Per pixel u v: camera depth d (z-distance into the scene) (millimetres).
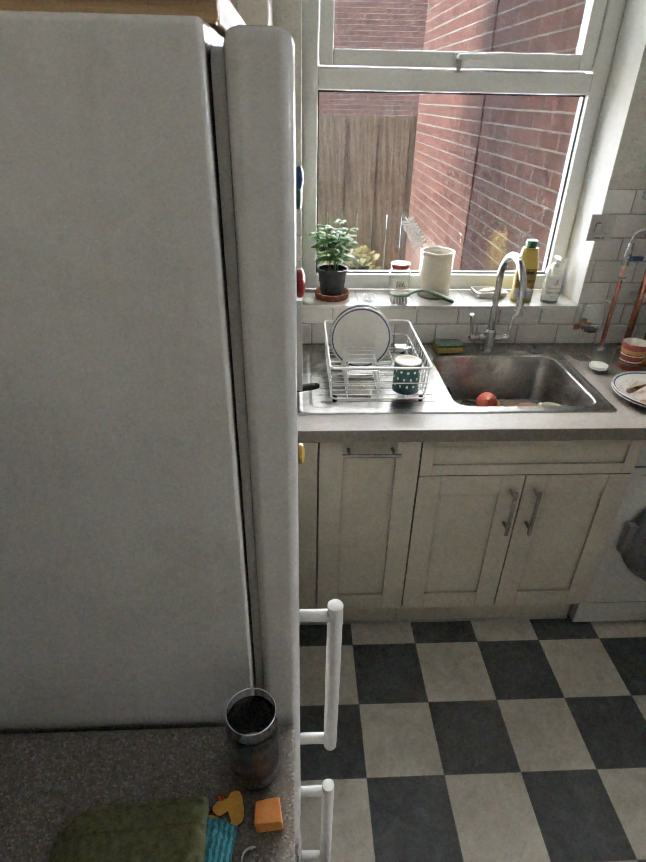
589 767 1646
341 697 1824
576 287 2018
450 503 1729
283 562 656
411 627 2070
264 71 404
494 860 1441
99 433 554
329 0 1669
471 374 2000
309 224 1991
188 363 520
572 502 1749
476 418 1588
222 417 551
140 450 567
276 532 632
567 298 2066
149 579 661
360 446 1595
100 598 673
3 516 602
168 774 744
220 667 751
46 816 699
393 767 1637
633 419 1599
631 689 1867
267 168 437
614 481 1703
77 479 582
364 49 1737
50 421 545
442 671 1914
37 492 588
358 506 1719
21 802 712
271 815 679
